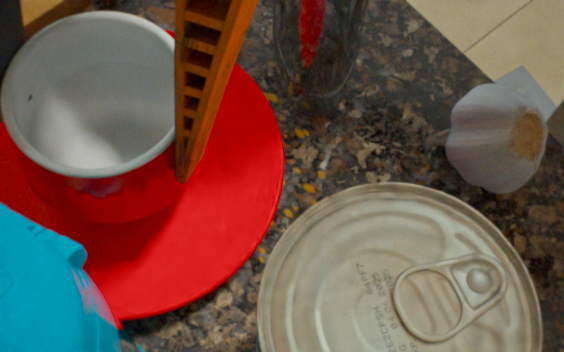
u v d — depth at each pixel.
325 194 0.363
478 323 0.229
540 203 0.367
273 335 0.224
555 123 0.919
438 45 0.401
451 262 0.235
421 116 0.383
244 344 0.332
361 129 0.378
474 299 0.231
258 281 0.344
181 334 0.332
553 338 0.340
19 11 0.284
